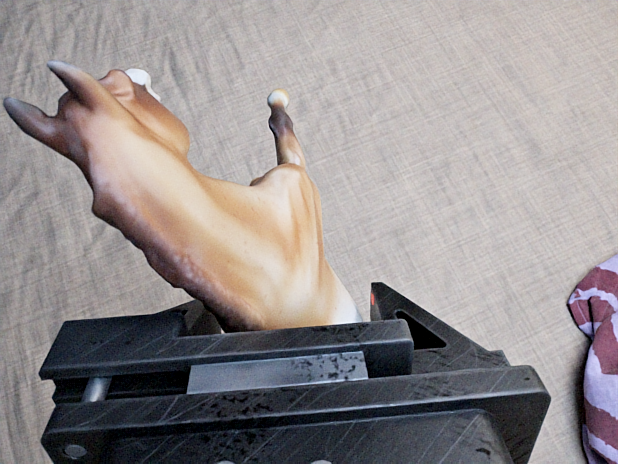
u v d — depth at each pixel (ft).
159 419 0.314
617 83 1.717
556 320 1.448
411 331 0.507
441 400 0.313
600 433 1.241
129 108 0.336
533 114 1.680
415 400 0.315
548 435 1.344
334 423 0.318
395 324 0.374
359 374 0.345
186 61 1.778
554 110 1.684
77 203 1.601
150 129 0.344
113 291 1.501
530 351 1.420
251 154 1.648
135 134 0.323
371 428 0.313
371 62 1.762
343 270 1.511
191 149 1.658
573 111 1.682
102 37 1.823
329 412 0.313
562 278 1.489
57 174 1.637
